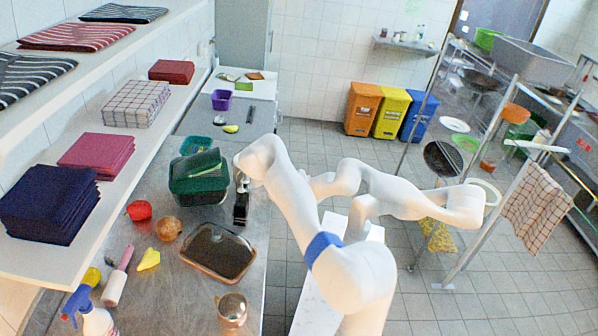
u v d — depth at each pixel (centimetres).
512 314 197.8
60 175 59.0
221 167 131.1
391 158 343.0
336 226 143.5
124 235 108.0
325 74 360.9
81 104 91.4
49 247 54.0
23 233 52.8
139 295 90.9
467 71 205.9
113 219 64.0
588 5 303.2
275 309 184.8
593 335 182.2
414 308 196.2
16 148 65.8
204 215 121.6
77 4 81.4
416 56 348.4
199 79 126.4
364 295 40.3
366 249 44.9
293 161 313.3
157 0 107.7
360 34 334.1
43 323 74.9
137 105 91.2
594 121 295.9
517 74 133.3
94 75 51.4
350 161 81.3
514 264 236.3
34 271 49.4
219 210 124.8
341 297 41.4
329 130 376.6
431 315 193.1
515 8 445.7
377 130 364.4
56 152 76.7
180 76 117.3
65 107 83.5
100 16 77.6
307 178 94.1
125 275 91.9
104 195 67.3
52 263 51.5
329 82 366.7
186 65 124.7
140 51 128.6
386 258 44.6
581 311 201.1
